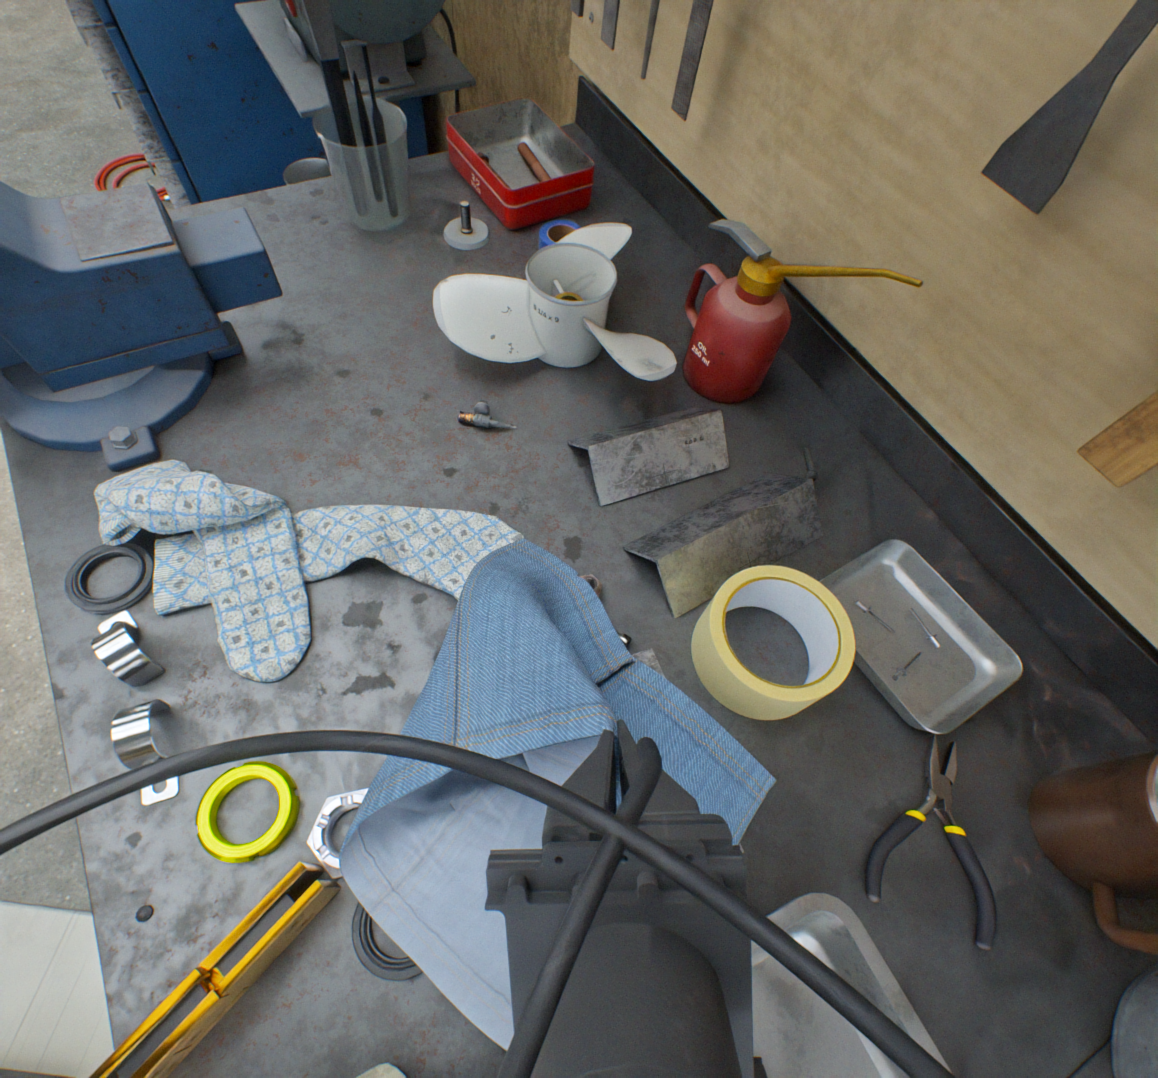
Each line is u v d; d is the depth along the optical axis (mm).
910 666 467
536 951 196
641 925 192
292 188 681
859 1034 359
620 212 703
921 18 377
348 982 355
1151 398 309
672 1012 164
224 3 924
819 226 494
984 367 423
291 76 763
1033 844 417
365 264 633
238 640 434
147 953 355
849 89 431
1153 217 321
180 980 350
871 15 401
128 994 346
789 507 495
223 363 559
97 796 128
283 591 446
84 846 377
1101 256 345
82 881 1092
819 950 375
